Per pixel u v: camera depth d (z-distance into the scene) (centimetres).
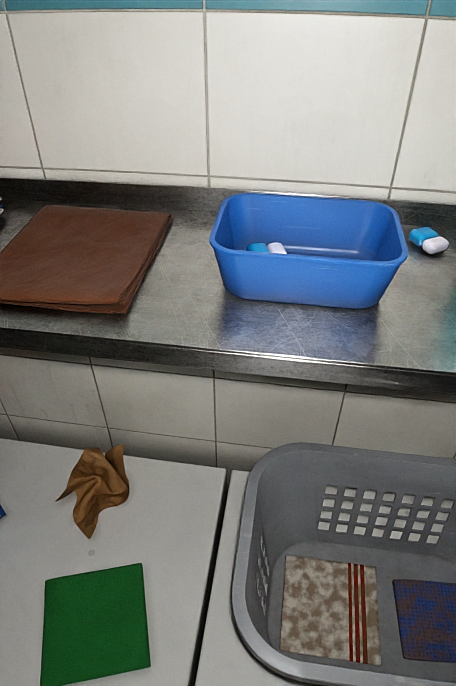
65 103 64.1
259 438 104.4
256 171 66.4
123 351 50.4
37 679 77.1
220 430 104.7
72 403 106.5
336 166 64.2
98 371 98.3
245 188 68.3
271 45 56.0
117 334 49.9
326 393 92.4
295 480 86.0
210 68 58.7
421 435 96.1
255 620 69.3
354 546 93.7
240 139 63.9
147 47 58.1
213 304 53.7
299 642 80.5
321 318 51.7
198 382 95.9
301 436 101.8
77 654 79.0
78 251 60.8
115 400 103.5
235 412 100.0
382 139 61.0
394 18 52.3
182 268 59.2
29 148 69.0
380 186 65.3
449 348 48.0
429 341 48.9
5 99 64.8
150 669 78.4
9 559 92.4
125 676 77.6
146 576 90.2
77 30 58.0
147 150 66.7
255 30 55.3
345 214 58.2
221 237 54.0
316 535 93.8
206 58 58.2
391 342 48.8
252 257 48.8
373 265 47.0
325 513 99.7
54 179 71.8
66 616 83.6
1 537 95.8
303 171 65.4
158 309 53.1
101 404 105.5
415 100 57.4
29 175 71.9
